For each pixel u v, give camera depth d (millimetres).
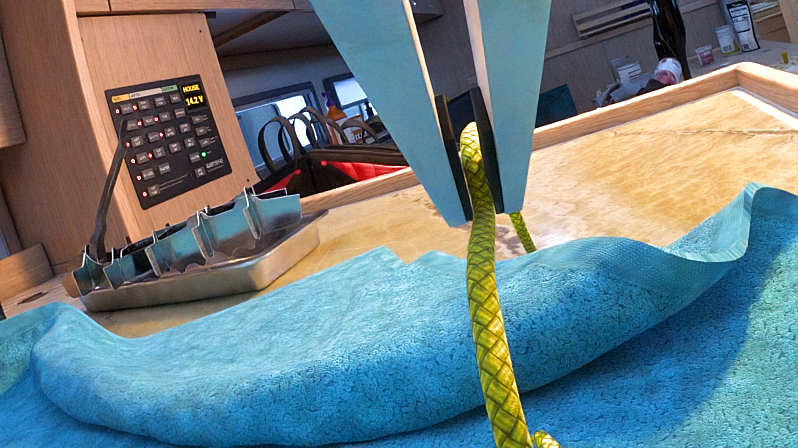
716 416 103
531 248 207
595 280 137
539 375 134
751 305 141
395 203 506
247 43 1607
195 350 252
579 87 2720
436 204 108
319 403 141
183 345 264
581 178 371
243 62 1748
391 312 174
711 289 158
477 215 103
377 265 318
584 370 145
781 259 154
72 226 736
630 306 132
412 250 341
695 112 436
